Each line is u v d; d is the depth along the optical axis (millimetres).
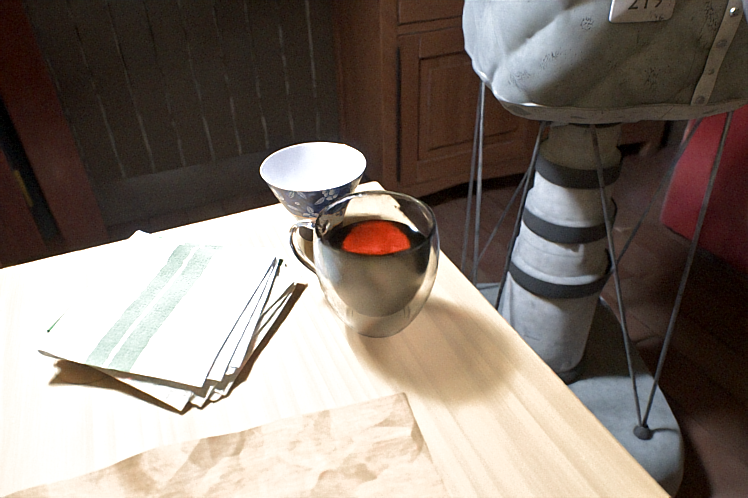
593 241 859
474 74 1649
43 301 440
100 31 1567
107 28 1570
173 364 360
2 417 348
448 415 339
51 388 366
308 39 1814
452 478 305
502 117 1777
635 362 1076
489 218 1845
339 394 355
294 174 505
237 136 1896
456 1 1496
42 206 1767
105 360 365
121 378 360
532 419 335
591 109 630
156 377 359
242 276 429
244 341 380
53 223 1827
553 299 919
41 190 1782
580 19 571
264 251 455
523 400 347
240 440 325
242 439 326
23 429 340
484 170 1864
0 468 319
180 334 380
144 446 328
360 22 1591
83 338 376
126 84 1667
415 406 345
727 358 1316
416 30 1499
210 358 364
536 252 903
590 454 315
